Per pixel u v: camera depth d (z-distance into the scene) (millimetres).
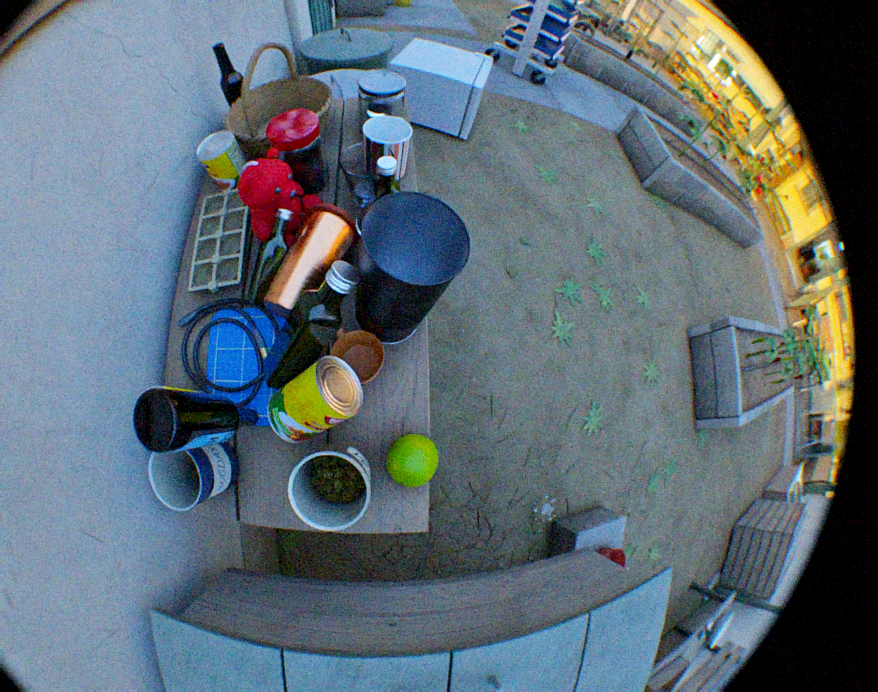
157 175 377
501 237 1200
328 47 781
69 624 117
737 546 679
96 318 291
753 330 777
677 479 972
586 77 1577
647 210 1267
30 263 167
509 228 1209
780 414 946
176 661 199
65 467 214
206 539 525
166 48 262
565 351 1109
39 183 150
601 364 1096
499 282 1162
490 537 979
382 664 226
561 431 1051
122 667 153
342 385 356
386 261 399
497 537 981
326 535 994
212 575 509
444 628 313
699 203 1140
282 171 346
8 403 141
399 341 437
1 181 92
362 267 286
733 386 740
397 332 383
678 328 1125
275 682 206
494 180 1260
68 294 236
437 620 336
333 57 777
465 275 1167
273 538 944
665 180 1128
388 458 375
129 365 365
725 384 802
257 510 403
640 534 934
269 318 445
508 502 1003
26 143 106
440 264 339
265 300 377
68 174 191
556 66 1487
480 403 1077
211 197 473
